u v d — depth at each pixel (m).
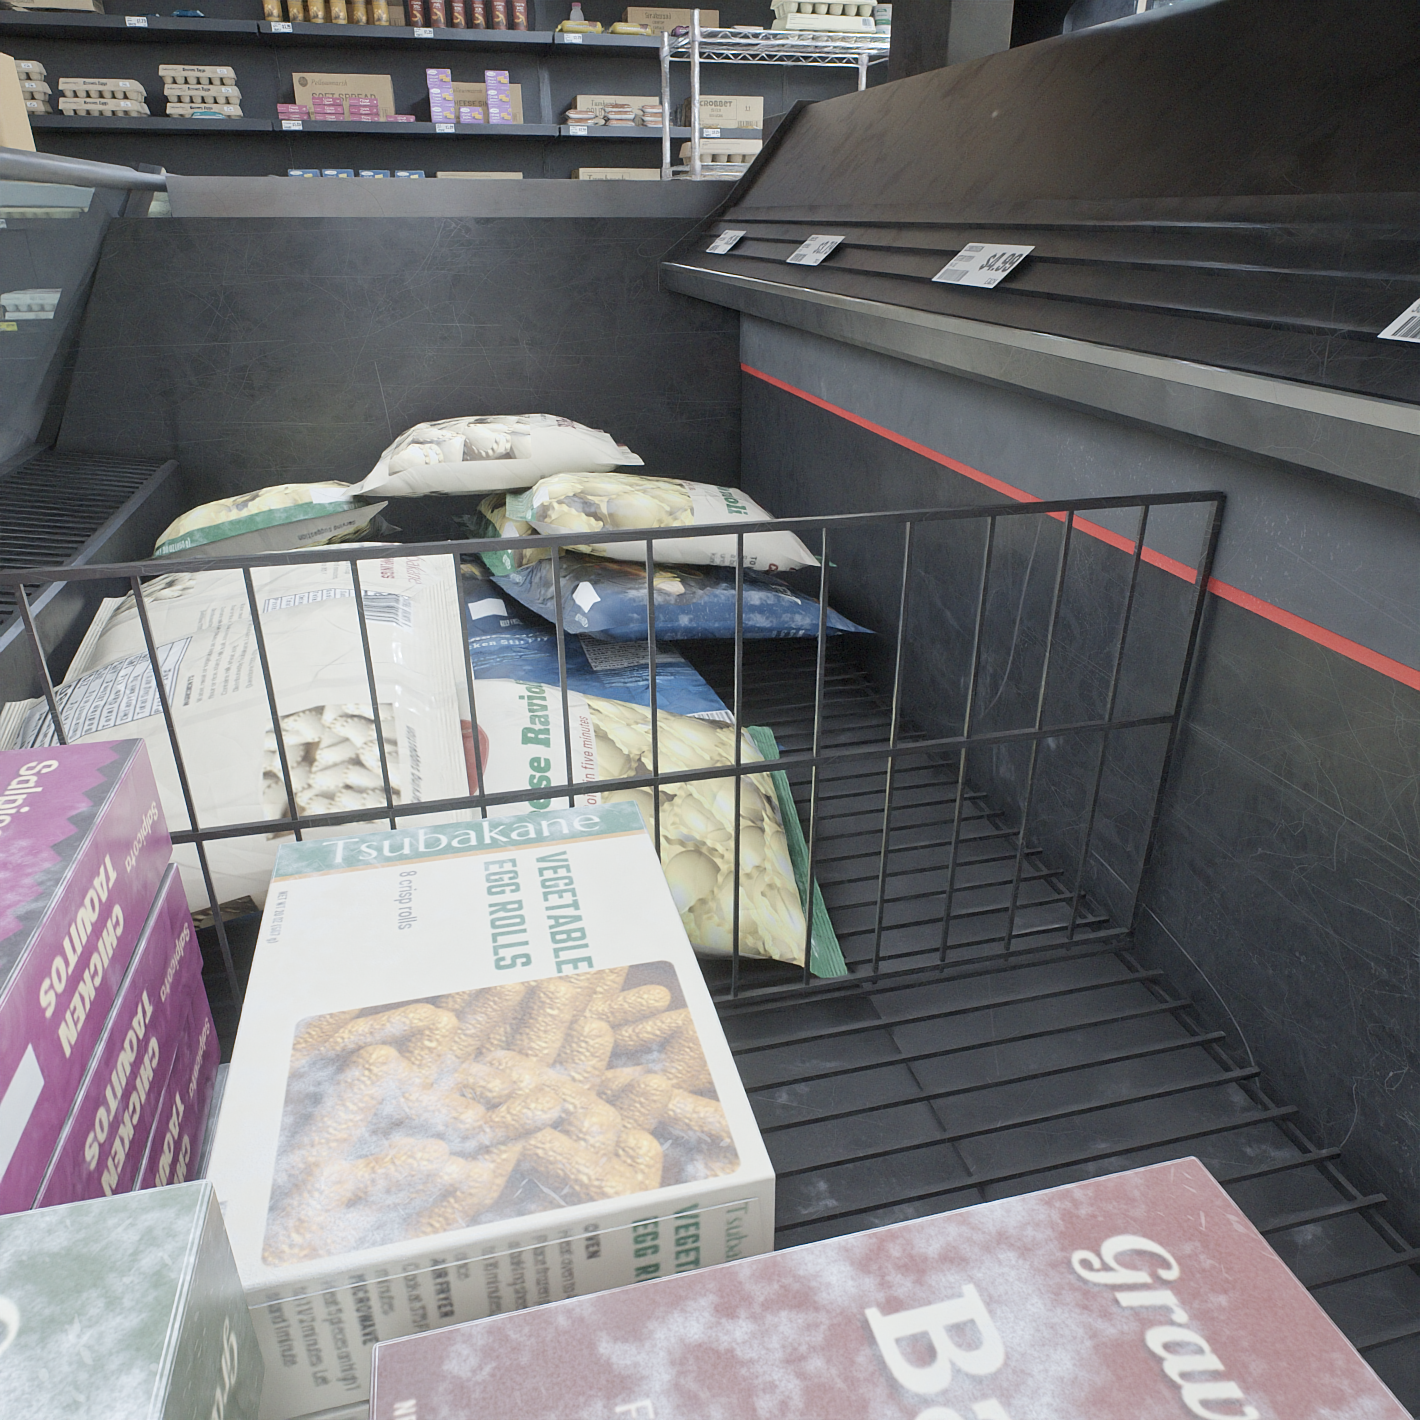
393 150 5.105
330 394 1.184
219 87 4.555
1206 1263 0.240
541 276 1.187
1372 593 0.432
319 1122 0.292
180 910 0.407
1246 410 0.360
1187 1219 0.250
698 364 1.270
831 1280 0.236
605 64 5.175
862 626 0.990
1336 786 0.464
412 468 0.969
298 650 0.590
